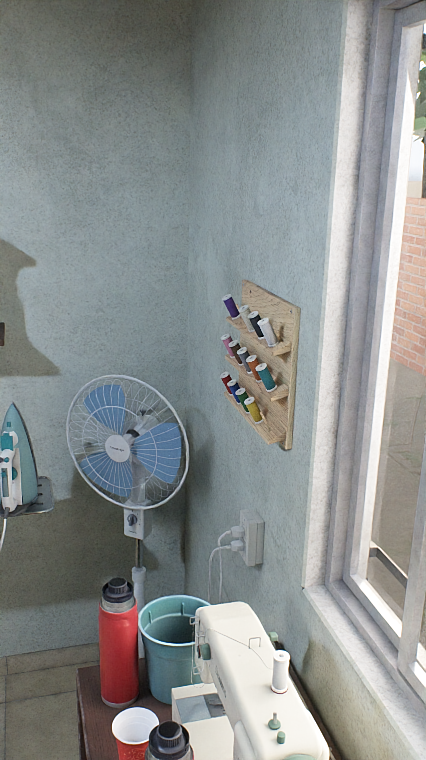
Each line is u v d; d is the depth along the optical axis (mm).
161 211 2189
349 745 1279
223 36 1758
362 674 1220
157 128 2112
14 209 2075
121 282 2224
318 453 1371
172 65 2069
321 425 1353
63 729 2309
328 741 1317
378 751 1168
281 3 1381
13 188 2057
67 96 2021
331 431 1363
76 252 2160
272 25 1434
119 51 2021
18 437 1926
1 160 2026
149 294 2259
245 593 1862
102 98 2047
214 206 1929
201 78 1980
